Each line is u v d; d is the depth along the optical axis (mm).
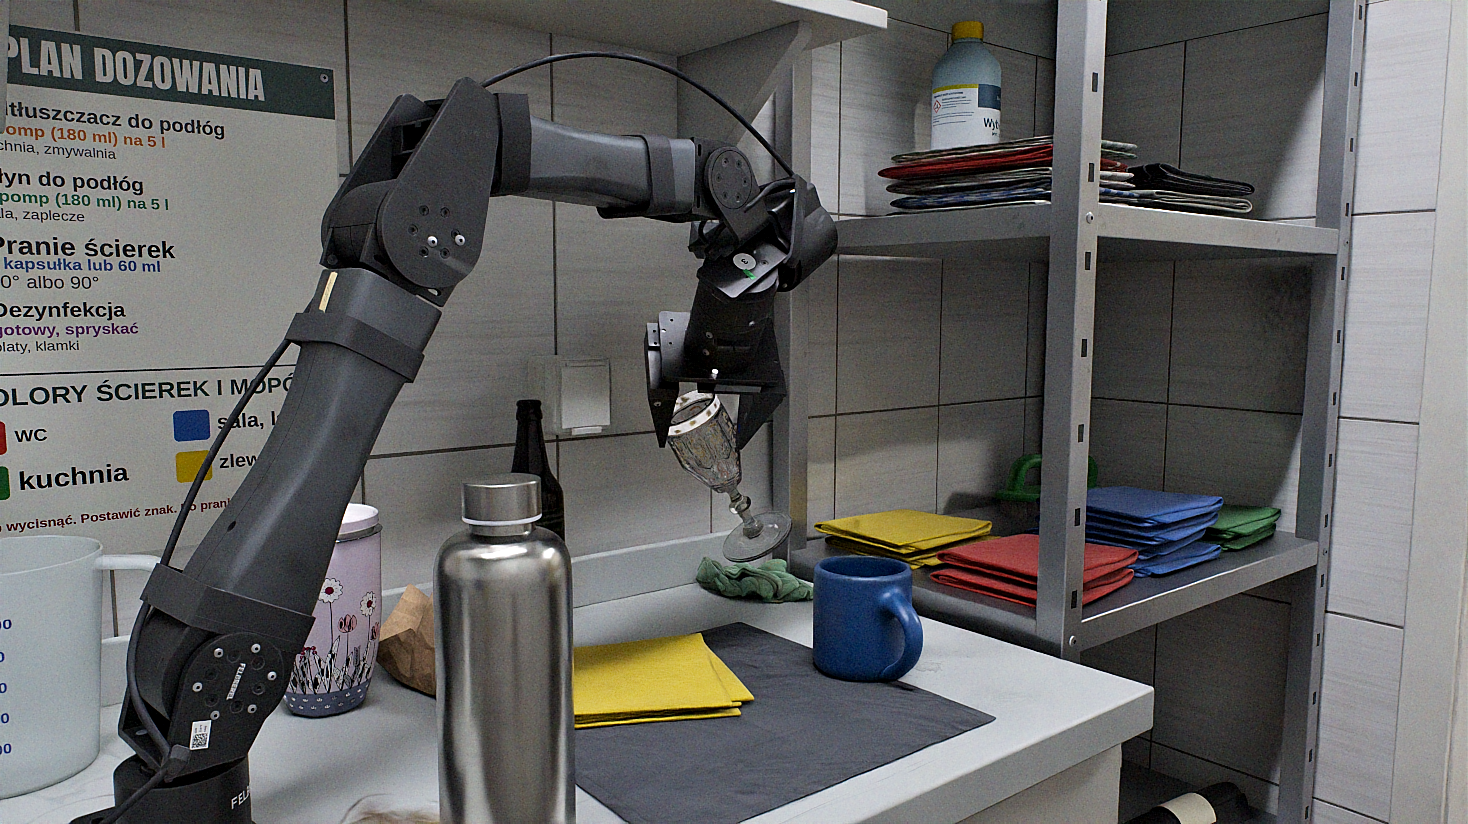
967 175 1062
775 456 1225
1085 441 930
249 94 848
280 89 862
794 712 788
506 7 925
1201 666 1460
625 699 784
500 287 1006
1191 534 1135
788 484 1211
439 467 982
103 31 783
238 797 552
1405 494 1248
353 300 574
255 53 850
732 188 768
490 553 523
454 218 603
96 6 779
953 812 689
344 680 773
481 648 522
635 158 706
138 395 816
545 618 532
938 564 1141
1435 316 1201
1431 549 1220
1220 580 1125
